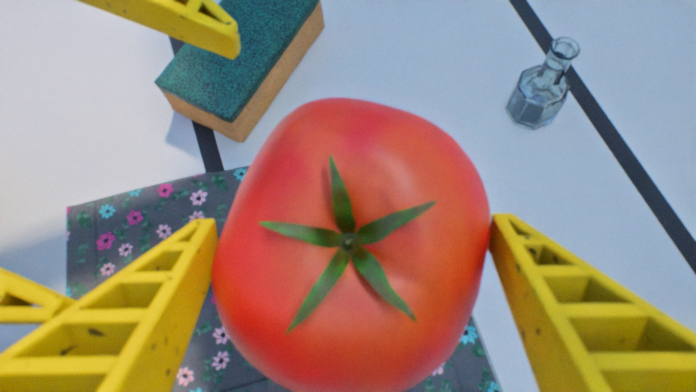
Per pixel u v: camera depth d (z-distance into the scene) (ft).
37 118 1.456
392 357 0.264
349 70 1.463
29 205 1.344
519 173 1.300
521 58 1.445
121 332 0.246
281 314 0.262
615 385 0.207
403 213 0.258
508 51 1.457
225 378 1.130
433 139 0.289
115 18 1.595
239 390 1.118
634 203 1.249
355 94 1.428
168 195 1.324
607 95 1.379
